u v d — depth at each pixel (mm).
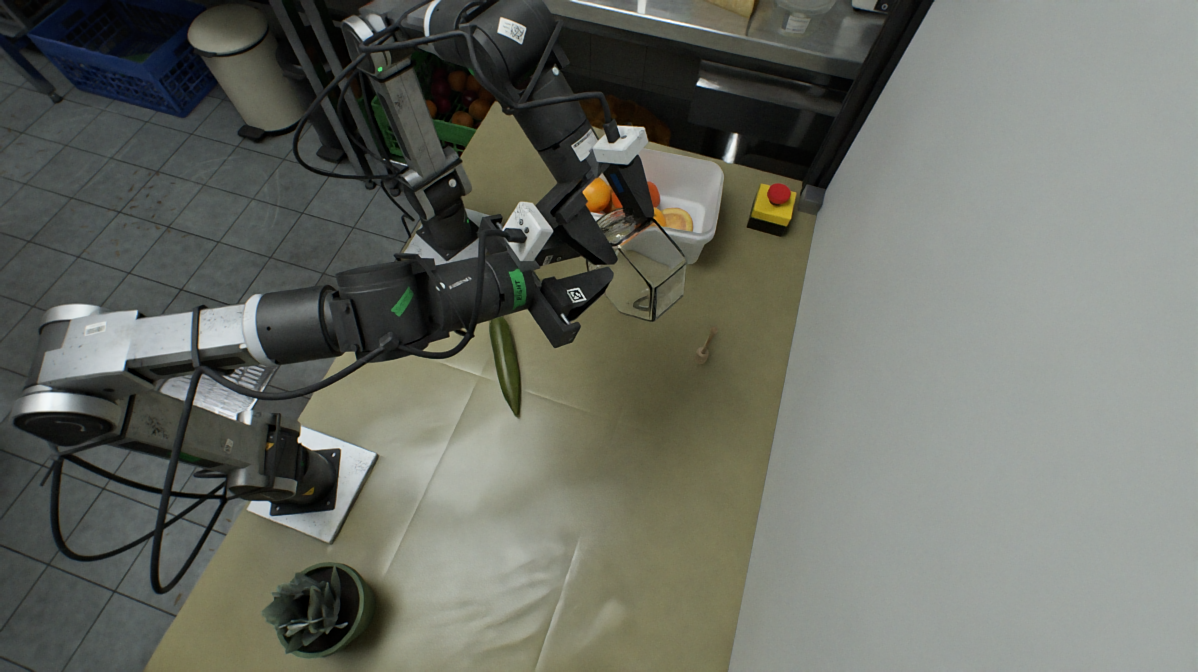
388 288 416
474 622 741
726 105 1244
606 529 799
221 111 2172
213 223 1920
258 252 1867
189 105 2147
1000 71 476
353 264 1852
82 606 1370
